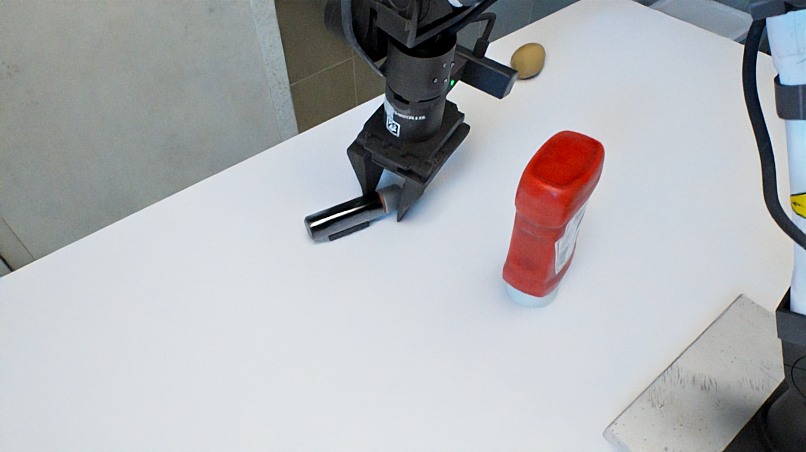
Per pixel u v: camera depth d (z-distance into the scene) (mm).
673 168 656
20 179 912
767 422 413
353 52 1828
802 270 317
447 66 466
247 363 499
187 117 1047
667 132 702
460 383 479
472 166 669
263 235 603
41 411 473
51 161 928
